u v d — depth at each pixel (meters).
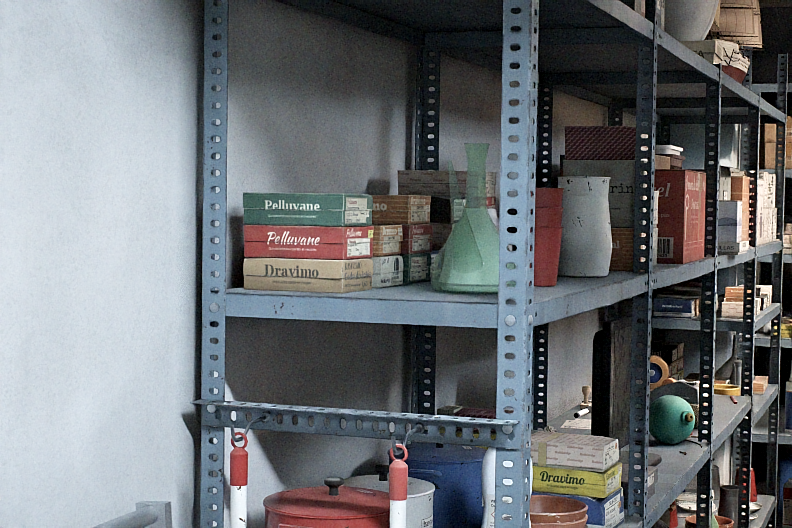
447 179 2.813
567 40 2.960
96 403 1.921
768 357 6.899
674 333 5.921
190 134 2.147
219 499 2.153
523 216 1.978
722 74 3.871
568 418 4.277
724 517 5.057
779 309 5.695
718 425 4.184
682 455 3.677
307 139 2.557
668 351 5.127
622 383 3.449
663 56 3.502
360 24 2.718
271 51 2.405
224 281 2.137
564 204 2.741
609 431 3.352
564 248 2.732
